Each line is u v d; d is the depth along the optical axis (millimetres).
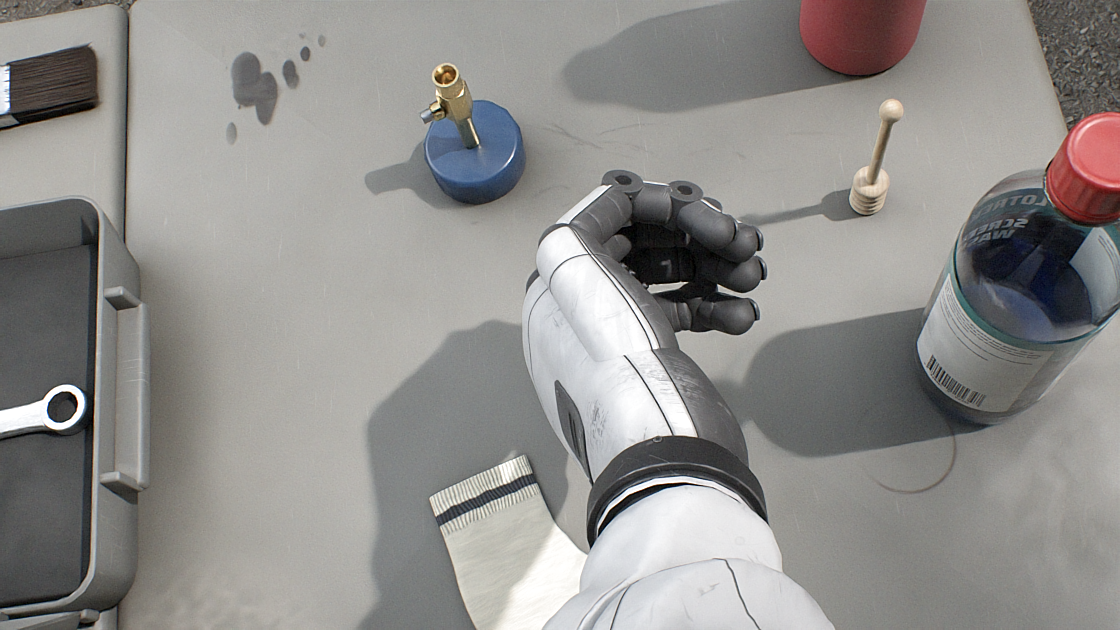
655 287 707
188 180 773
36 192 784
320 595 666
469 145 721
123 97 813
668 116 747
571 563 653
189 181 773
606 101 756
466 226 737
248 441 704
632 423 432
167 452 708
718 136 737
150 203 770
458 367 704
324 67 791
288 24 807
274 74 794
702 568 342
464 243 733
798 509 651
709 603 339
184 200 768
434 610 656
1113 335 664
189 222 762
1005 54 733
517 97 765
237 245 752
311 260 741
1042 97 720
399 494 681
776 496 655
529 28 782
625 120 749
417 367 708
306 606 665
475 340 709
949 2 751
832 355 679
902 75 737
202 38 811
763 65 751
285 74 791
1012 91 724
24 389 701
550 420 540
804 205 714
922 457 653
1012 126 716
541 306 509
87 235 733
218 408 714
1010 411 623
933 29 745
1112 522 629
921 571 632
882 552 638
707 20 768
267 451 700
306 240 747
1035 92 722
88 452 681
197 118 789
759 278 578
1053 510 635
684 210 544
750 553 394
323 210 753
